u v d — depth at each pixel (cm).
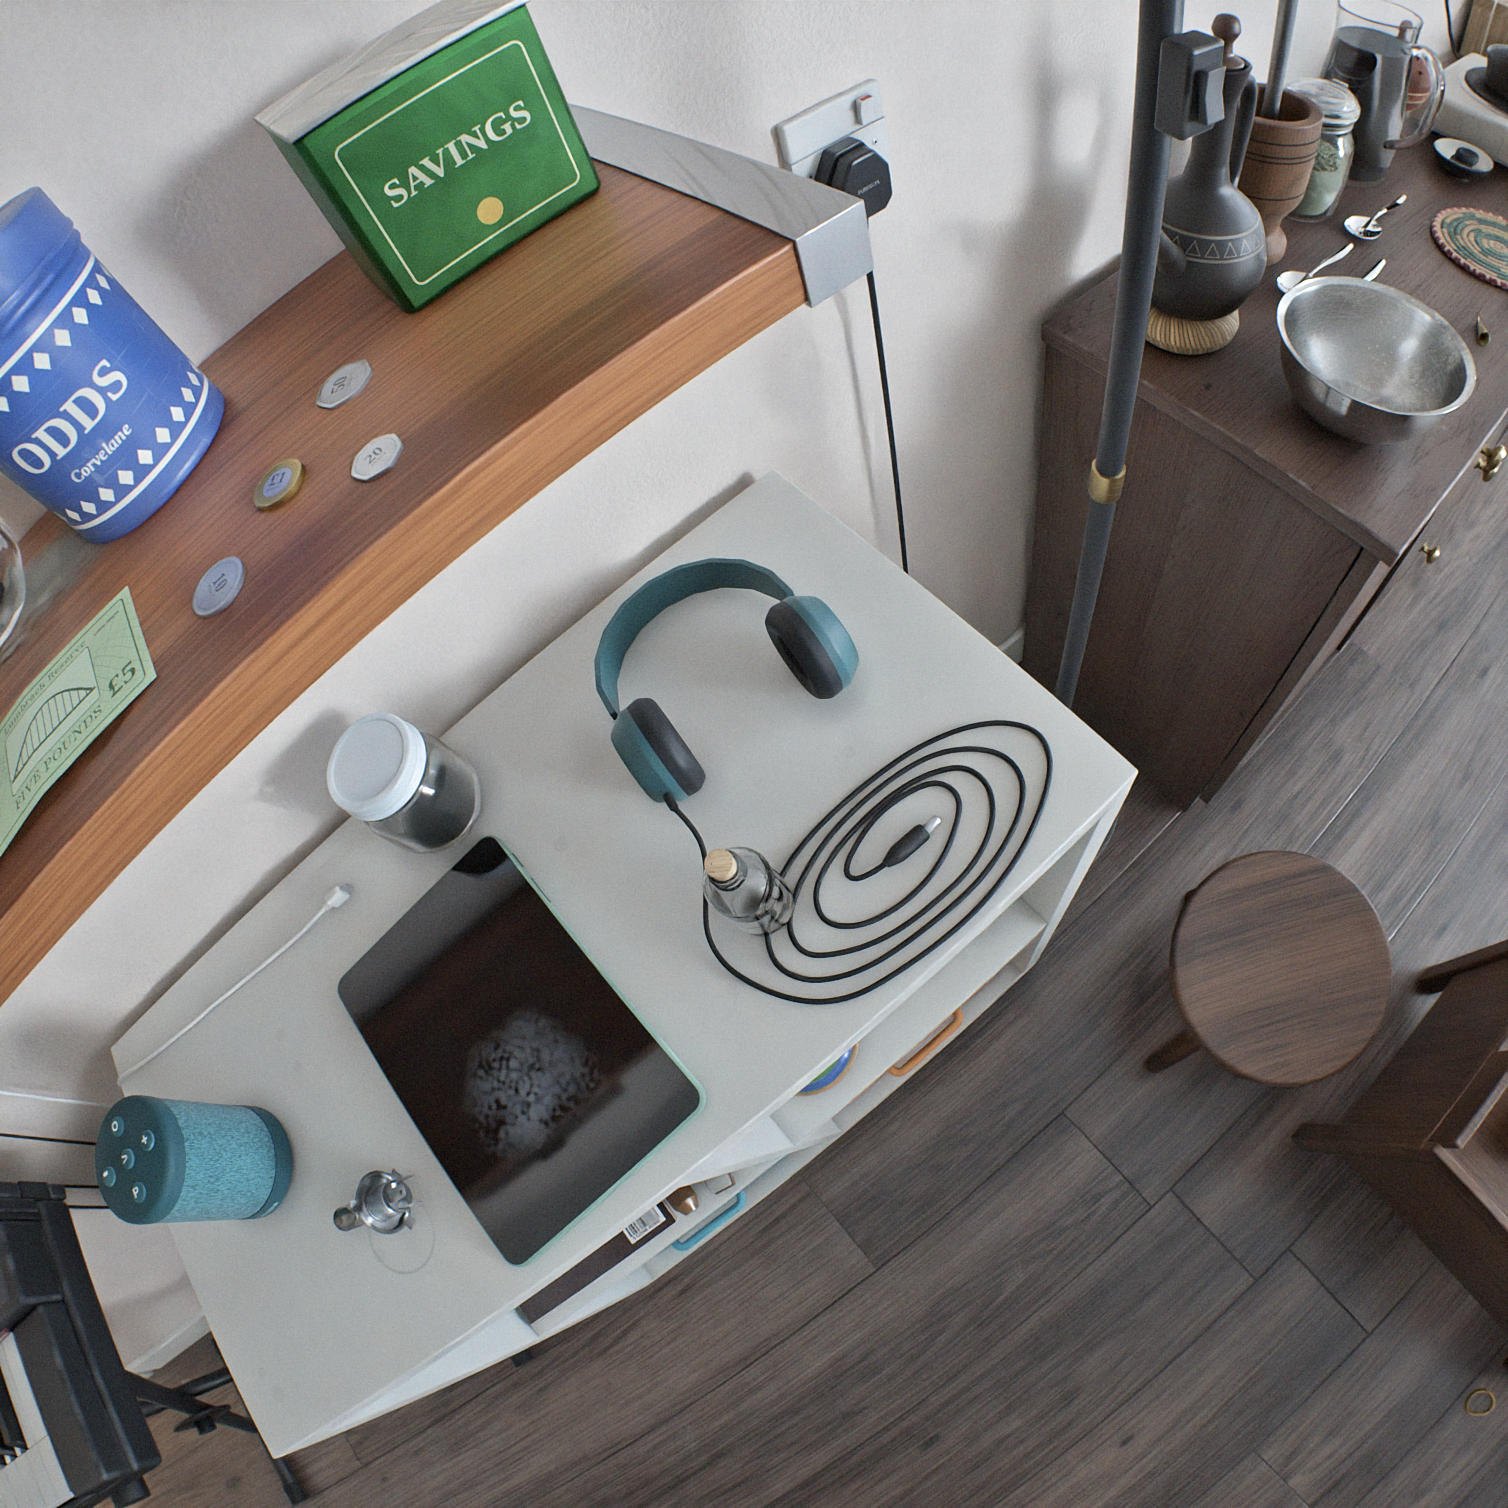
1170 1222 97.1
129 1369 106.5
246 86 26.2
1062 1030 111.9
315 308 32.1
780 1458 94.2
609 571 64.1
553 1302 74.7
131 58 22.2
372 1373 42.4
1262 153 58.5
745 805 53.4
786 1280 105.5
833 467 72.7
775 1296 104.8
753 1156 62.8
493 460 24.3
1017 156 57.8
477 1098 48.1
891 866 49.0
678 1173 44.7
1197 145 51.4
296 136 21.2
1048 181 62.0
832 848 50.9
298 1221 47.7
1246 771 120.5
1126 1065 107.7
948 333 69.1
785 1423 96.4
